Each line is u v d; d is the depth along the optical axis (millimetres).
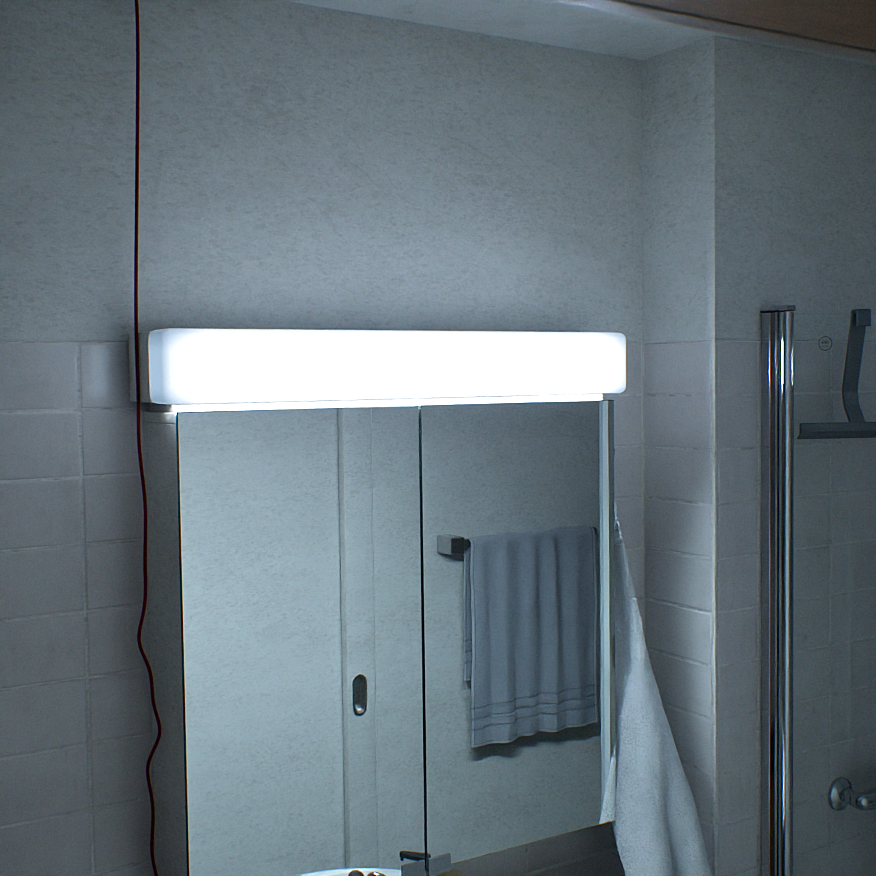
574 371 2052
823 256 2331
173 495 1724
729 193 2193
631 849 2122
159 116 1824
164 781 1807
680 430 2268
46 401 1749
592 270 2278
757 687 2277
